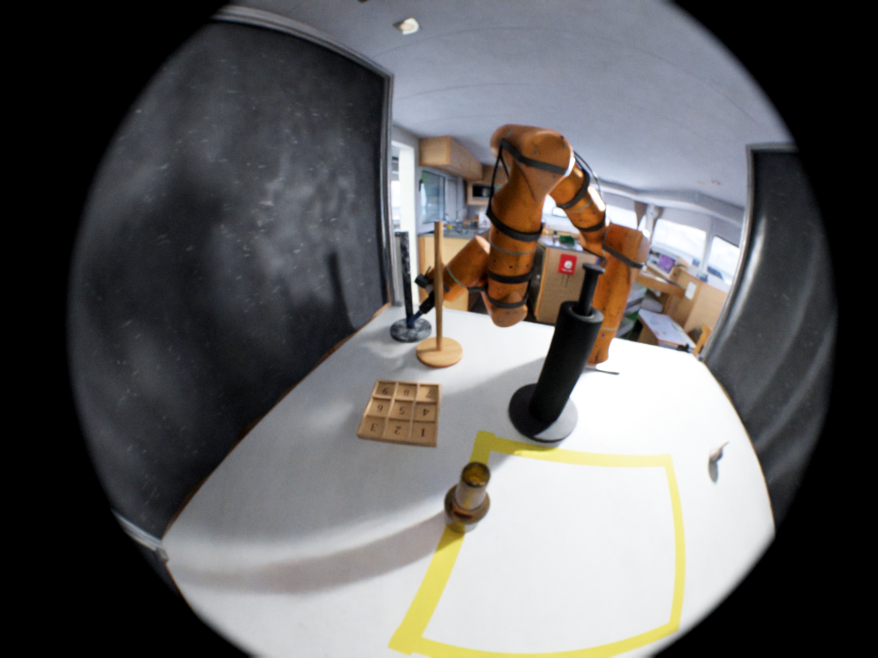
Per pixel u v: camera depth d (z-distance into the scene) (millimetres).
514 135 273
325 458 349
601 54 265
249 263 343
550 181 291
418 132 1624
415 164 1903
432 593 152
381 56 453
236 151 211
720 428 272
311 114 336
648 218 2527
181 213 152
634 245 405
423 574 182
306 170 413
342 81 346
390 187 719
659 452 308
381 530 243
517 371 603
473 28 302
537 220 365
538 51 386
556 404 396
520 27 261
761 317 222
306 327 550
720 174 522
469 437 423
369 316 843
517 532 243
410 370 604
